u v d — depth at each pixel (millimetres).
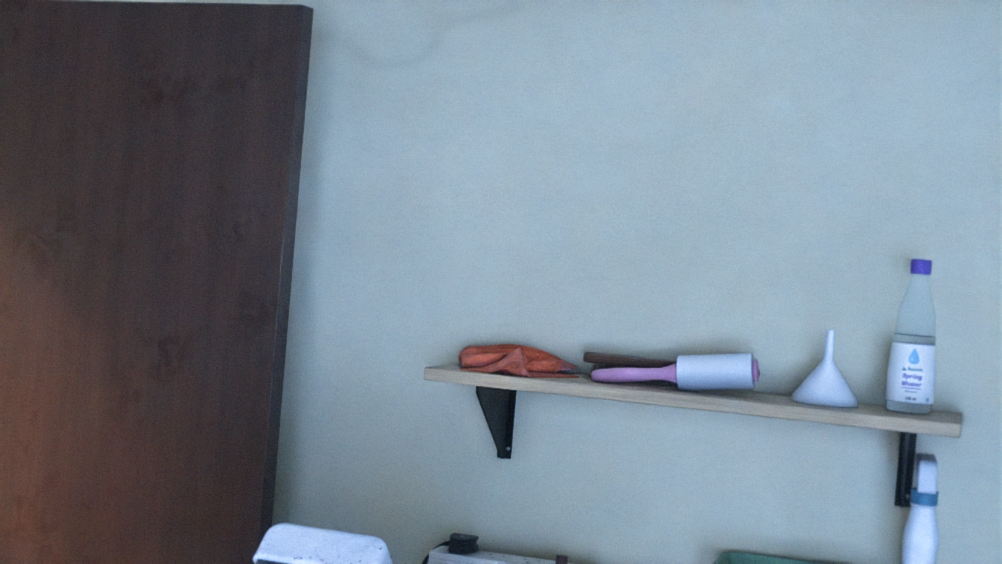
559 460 2407
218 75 2305
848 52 2290
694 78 2352
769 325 2320
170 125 2336
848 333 2288
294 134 2261
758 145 2325
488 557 2304
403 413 2477
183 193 2326
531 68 2422
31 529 2425
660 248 2365
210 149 2309
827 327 2296
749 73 2329
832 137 2296
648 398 2167
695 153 2351
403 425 2477
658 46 2367
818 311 2300
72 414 2398
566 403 2404
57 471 2407
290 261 2280
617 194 2384
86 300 2391
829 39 2297
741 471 2330
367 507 2493
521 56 2426
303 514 2524
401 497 2478
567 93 2406
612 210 2386
